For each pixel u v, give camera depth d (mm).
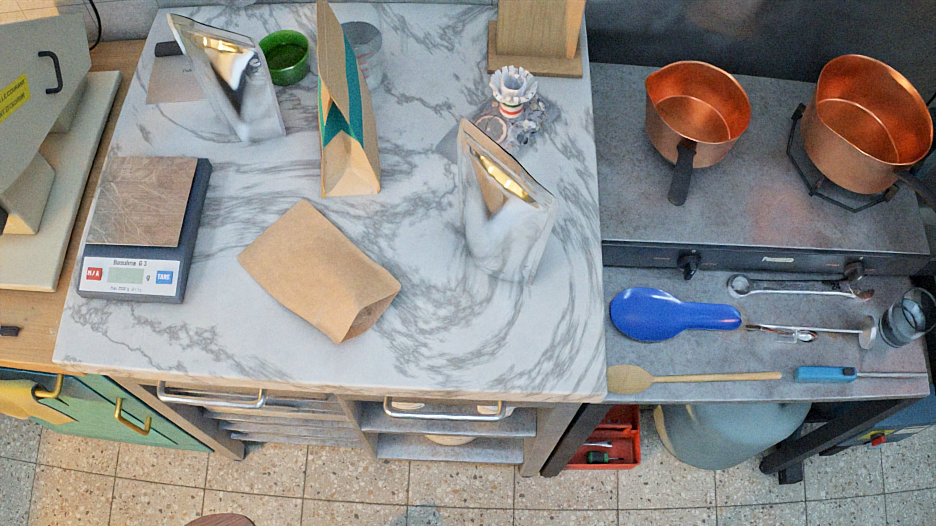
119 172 984
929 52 1201
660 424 1646
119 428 1452
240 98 980
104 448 1710
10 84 862
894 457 1719
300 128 1079
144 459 1703
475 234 928
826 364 1090
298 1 1205
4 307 1025
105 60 1248
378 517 1663
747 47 1257
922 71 1252
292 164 1050
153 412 1291
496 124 1066
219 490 1680
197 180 995
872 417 1196
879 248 1089
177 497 1664
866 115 1156
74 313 939
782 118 1200
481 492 1694
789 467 1667
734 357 1095
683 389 1073
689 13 1194
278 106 1000
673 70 1099
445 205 1023
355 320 934
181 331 933
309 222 1004
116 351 917
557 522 1663
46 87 959
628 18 1217
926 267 1606
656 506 1679
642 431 1763
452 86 1117
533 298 962
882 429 1335
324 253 968
